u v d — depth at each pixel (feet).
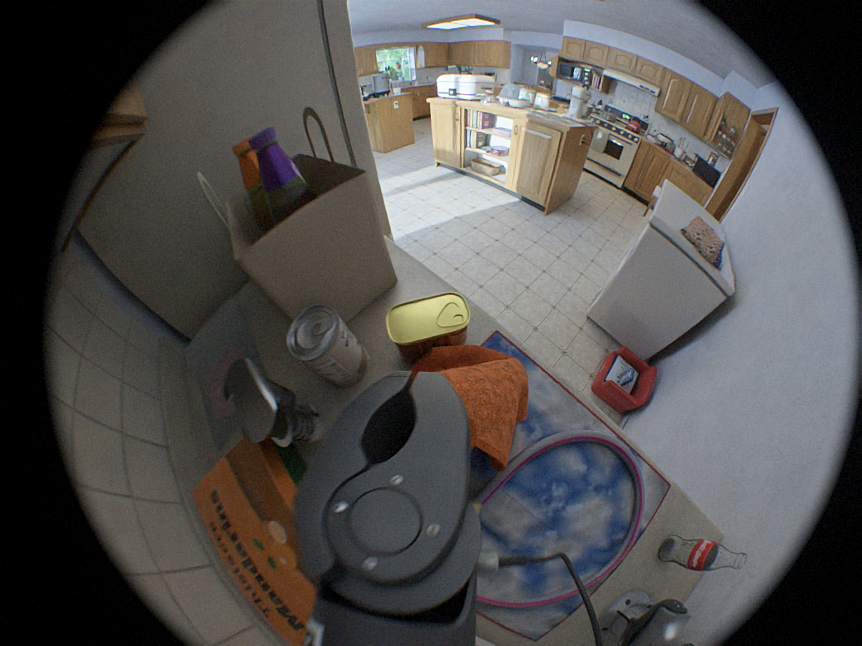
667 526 0.622
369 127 8.502
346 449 0.274
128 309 0.555
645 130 5.698
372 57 7.485
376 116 7.605
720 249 1.873
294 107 0.899
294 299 0.875
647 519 0.677
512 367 0.900
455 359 1.075
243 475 0.572
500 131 5.372
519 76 15.728
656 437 2.308
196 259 1.032
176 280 0.941
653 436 2.393
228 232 1.166
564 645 0.337
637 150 5.964
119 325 0.423
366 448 0.313
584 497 0.798
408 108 8.125
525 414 0.979
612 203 7.273
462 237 5.916
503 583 0.622
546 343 4.457
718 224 2.605
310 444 0.932
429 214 6.462
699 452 1.340
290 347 0.793
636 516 0.673
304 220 0.698
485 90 4.727
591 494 0.800
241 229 1.007
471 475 0.885
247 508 0.508
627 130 5.562
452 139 6.444
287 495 0.583
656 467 0.810
